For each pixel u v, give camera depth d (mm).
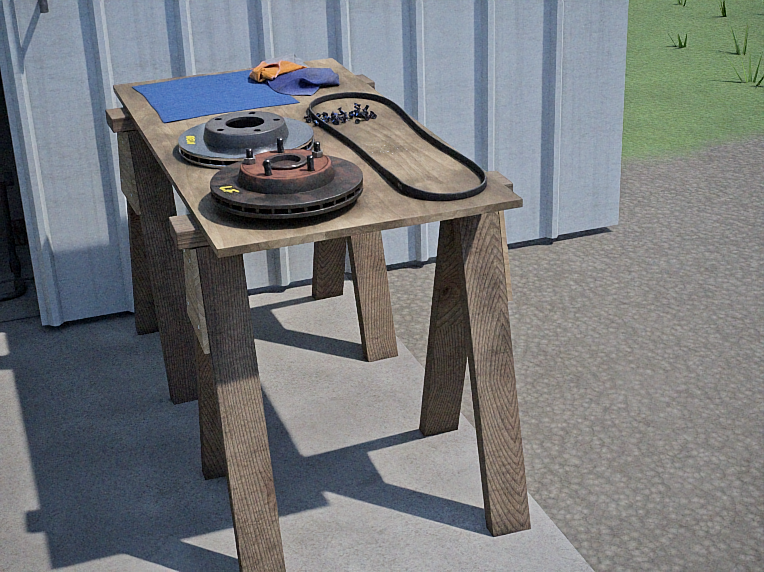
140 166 3168
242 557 2543
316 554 2664
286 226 2375
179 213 3674
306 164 2450
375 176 2612
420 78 3749
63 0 3335
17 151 3446
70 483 2944
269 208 2343
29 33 3338
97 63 3420
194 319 2542
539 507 2791
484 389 2649
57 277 3623
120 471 2984
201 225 2402
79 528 2779
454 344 2906
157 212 3195
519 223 4083
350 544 2692
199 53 3514
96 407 3266
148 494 2892
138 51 3454
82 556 2686
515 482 2696
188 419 3194
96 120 3487
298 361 3458
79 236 3598
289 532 2739
